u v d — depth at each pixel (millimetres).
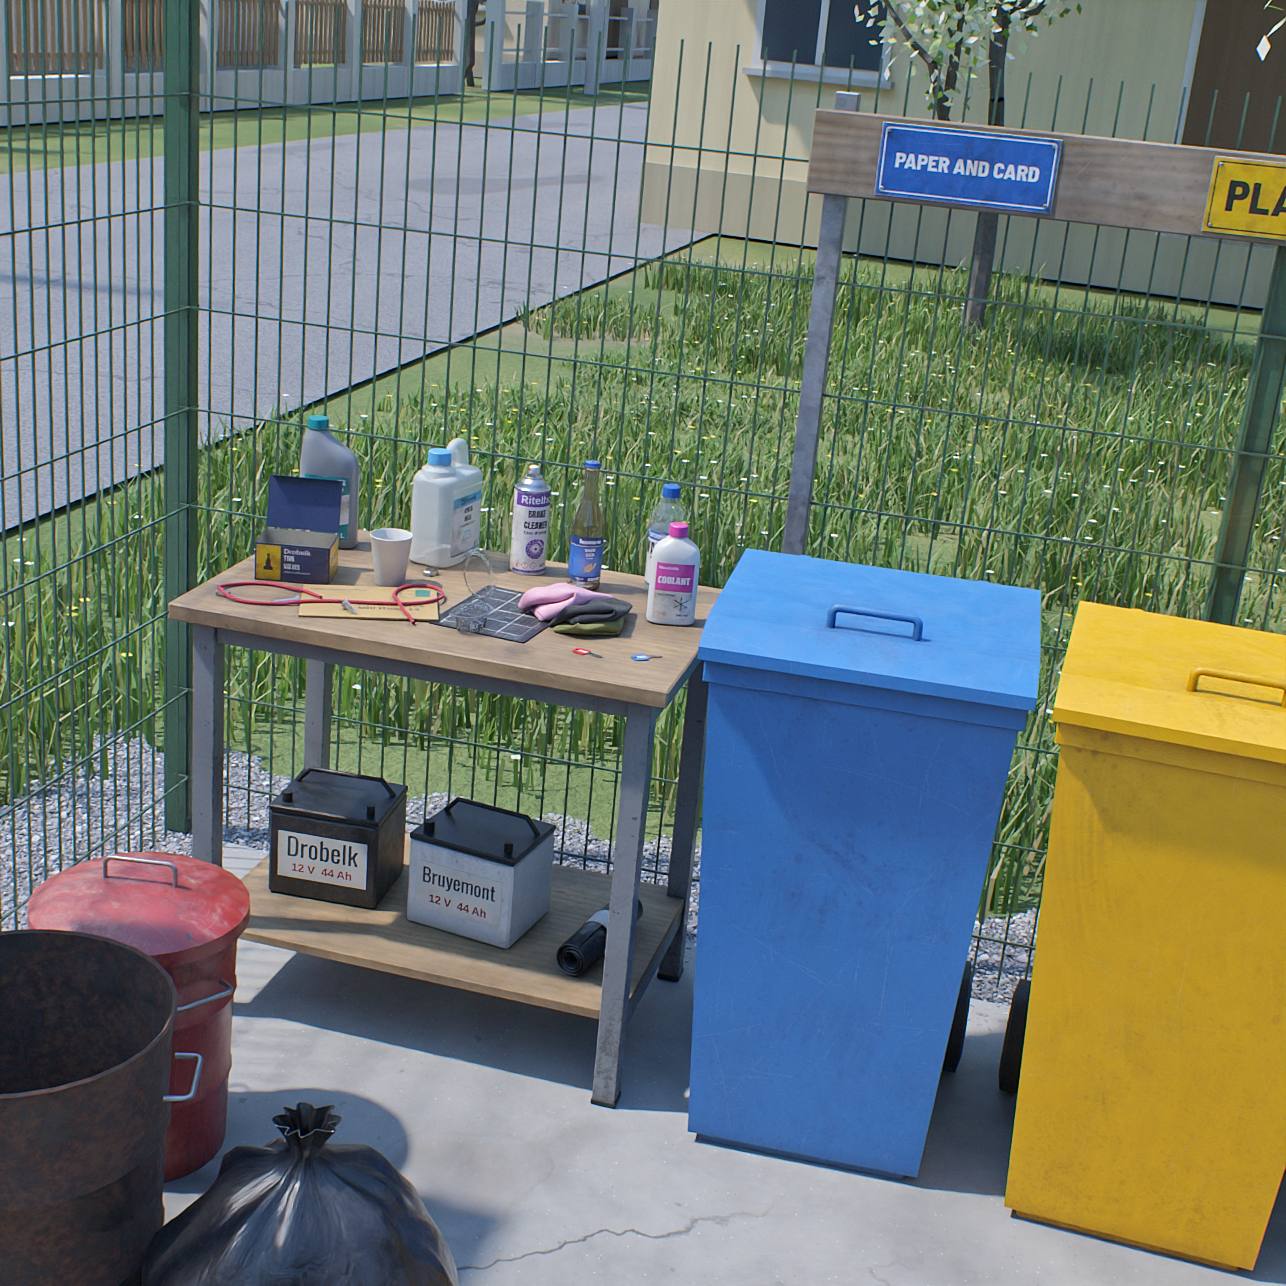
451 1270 2333
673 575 3086
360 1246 2211
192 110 3448
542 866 3302
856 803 2757
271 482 3219
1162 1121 2779
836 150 3118
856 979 2865
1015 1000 3200
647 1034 3349
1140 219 3021
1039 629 2816
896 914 2809
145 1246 2416
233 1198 2237
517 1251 2744
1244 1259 2816
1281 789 2546
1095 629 2840
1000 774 2689
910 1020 2870
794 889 2833
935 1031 2867
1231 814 2581
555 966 3195
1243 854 2595
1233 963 2656
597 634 3037
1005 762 2681
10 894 3655
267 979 3418
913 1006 2859
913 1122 2935
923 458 7720
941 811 2731
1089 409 8977
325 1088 3101
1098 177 3019
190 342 3593
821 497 7019
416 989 3429
